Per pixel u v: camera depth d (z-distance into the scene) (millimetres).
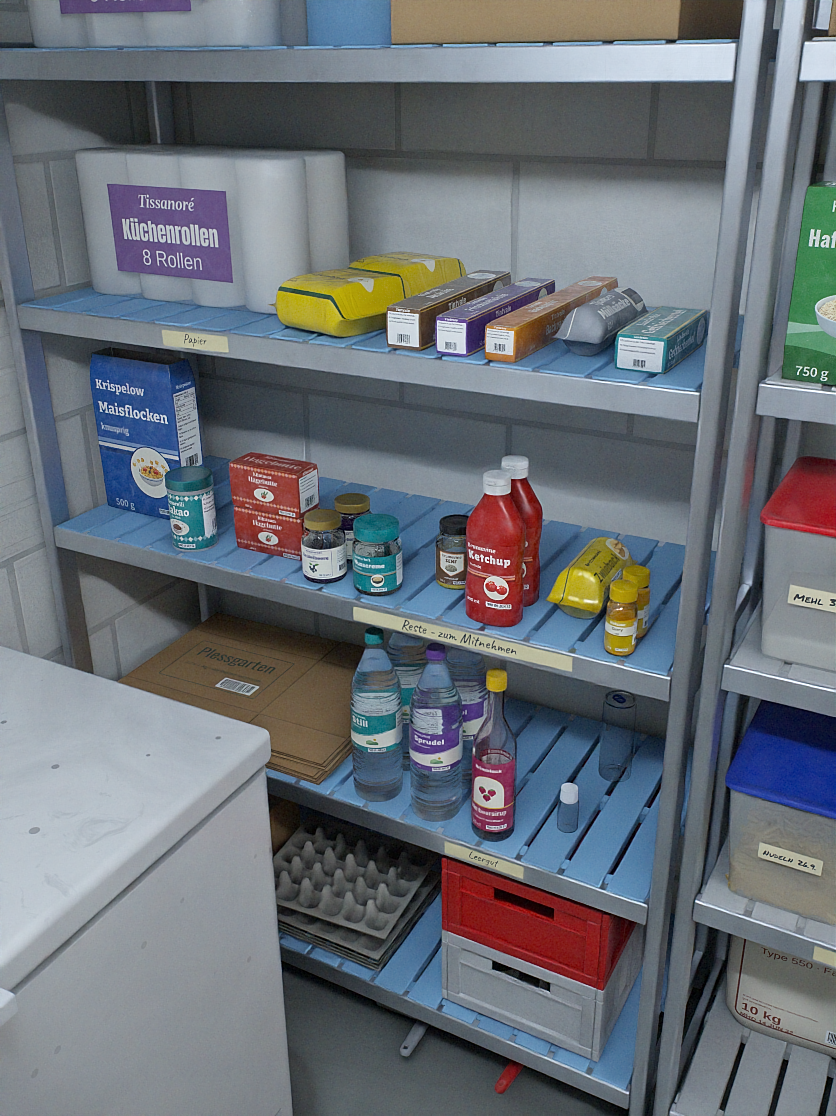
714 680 1446
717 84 1608
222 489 2135
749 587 1792
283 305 1586
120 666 2305
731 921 1582
